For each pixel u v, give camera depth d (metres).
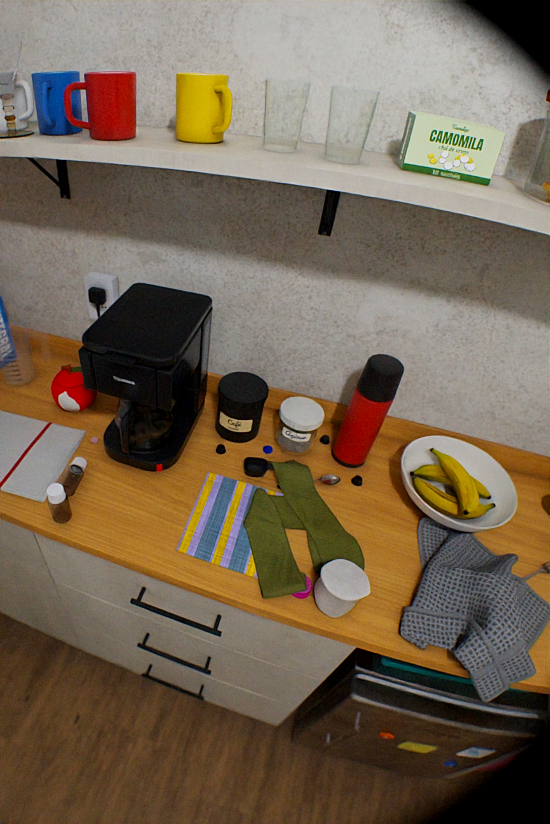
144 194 0.861
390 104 0.620
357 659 0.876
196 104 0.594
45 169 0.897
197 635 0.925
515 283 0.713
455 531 0.807
